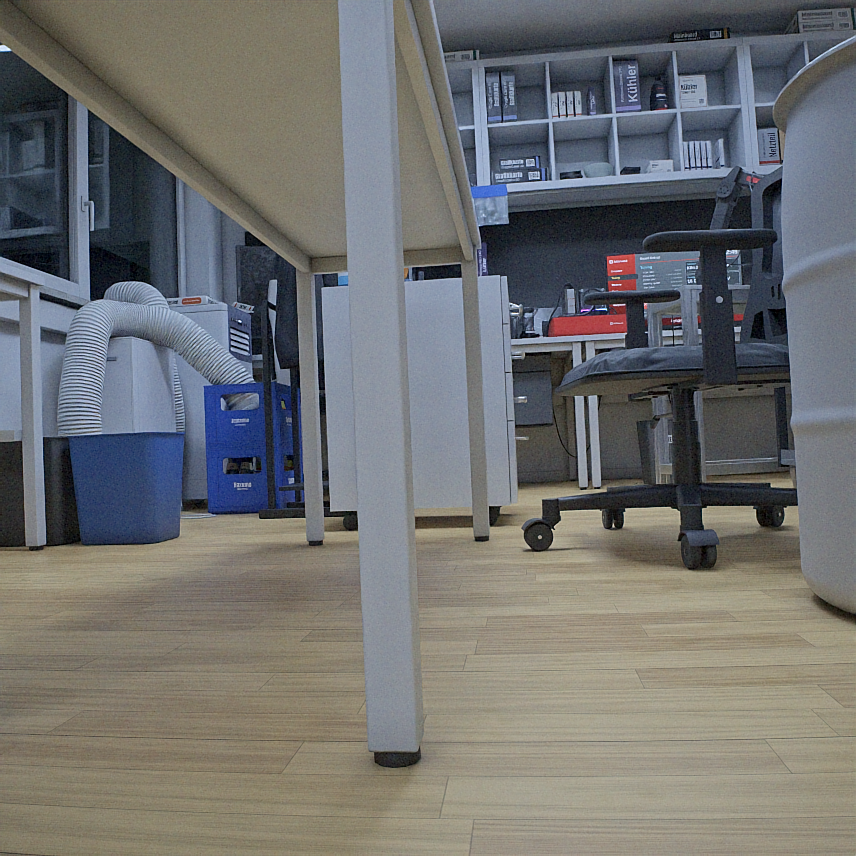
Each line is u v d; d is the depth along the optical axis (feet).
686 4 13.293
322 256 6.506
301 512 9.145
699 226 14.284
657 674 2.570
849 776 1.717
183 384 11.413
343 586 4.503
